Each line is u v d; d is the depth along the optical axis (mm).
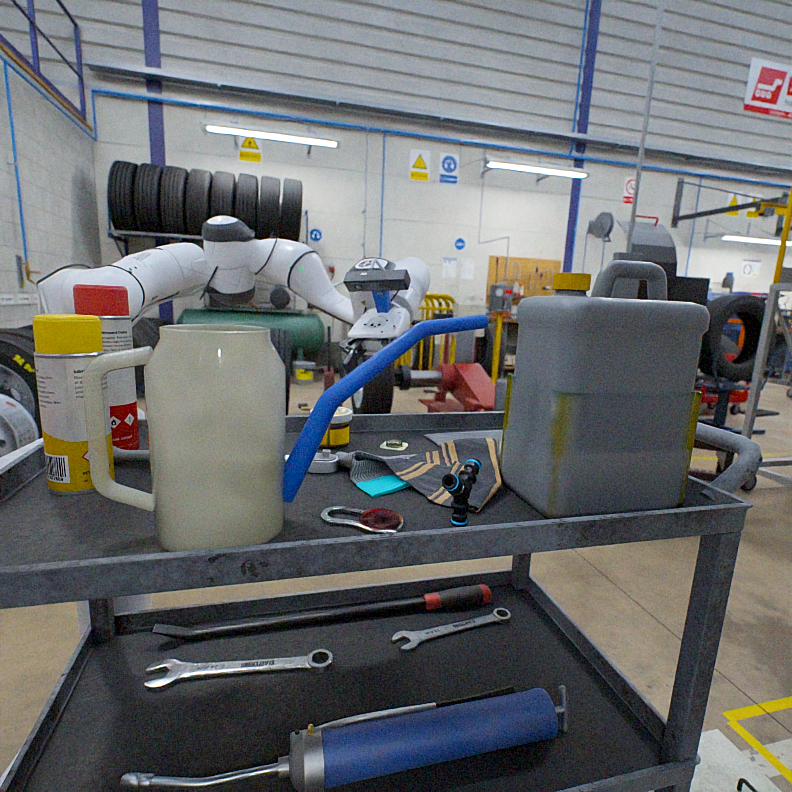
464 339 4242
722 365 4451
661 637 1671
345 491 586
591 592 1917
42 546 433
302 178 6579
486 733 603
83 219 5577
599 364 500
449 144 6992
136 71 5681
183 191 5538
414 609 906
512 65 6994
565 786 585
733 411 5371
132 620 819
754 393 2952
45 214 4628
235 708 674
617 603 1853
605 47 7294
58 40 5634
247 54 6119
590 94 7381
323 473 642
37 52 4582
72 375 519
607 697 721
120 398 651
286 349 3674
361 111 6631
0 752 1159
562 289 532
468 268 7442
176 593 1794
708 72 7817
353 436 819
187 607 840
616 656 1570
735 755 1223
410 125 6801
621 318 492
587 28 7165
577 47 7201
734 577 2072
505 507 560
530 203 7492
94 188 5940
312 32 6255
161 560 372
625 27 7311
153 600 1748
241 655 772
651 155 7858
